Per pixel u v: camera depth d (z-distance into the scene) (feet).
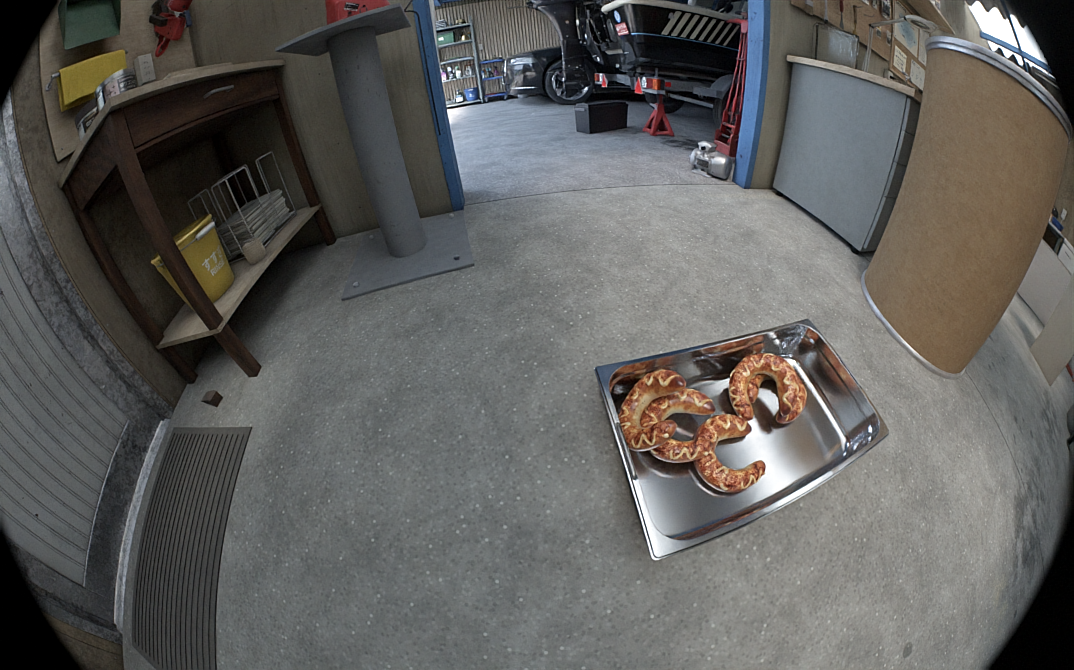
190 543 1.090
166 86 0.907
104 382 1.164
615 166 5.303
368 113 2.366
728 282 2.719
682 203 4.022
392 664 0.877
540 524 1.461
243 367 2.235
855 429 1.363
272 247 2.888
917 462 1.083
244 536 1.275
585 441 1.793
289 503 1.508
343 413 2.037
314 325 2.804
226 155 2.827
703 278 2.788
